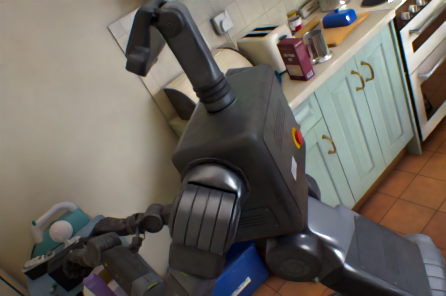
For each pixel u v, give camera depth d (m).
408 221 1.820
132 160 1.739
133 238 1.024
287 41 1.452
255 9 1.968
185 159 0.622
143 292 0.816
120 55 1.611
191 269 0.586
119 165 1.707
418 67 1.892
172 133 1.835
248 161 0.595
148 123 1.750
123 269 0.866
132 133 1.713
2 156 1.425
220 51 1.729
